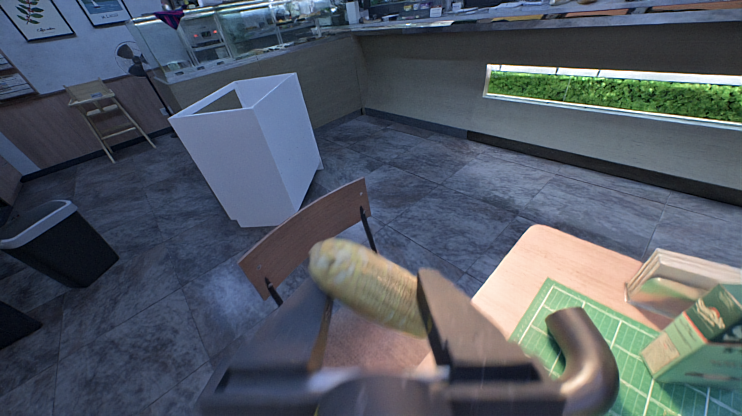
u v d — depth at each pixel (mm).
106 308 1577
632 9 1402
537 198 1793
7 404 1218
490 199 1852
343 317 831
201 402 104
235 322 1382
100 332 1451
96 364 1309
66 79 3261
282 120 1766
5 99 3017
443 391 107
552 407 108
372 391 92
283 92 1806
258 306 1438
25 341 1475
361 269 160
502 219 1687
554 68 1962
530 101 2140
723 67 1370
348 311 845
